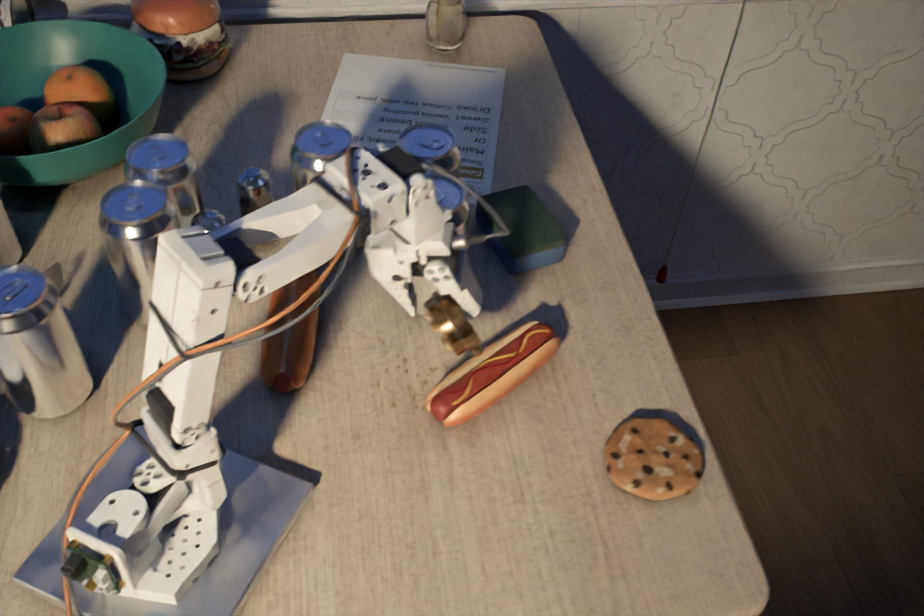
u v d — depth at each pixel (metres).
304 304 0.824
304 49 1.178
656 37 1.432
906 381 1.809
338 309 0.865
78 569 0.586
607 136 1.564
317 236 0.567
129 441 0.737
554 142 1.063
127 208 0.758
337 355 0.825
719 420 1.721
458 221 0.781
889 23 1.480
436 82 1.137
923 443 1.705
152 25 1.049
